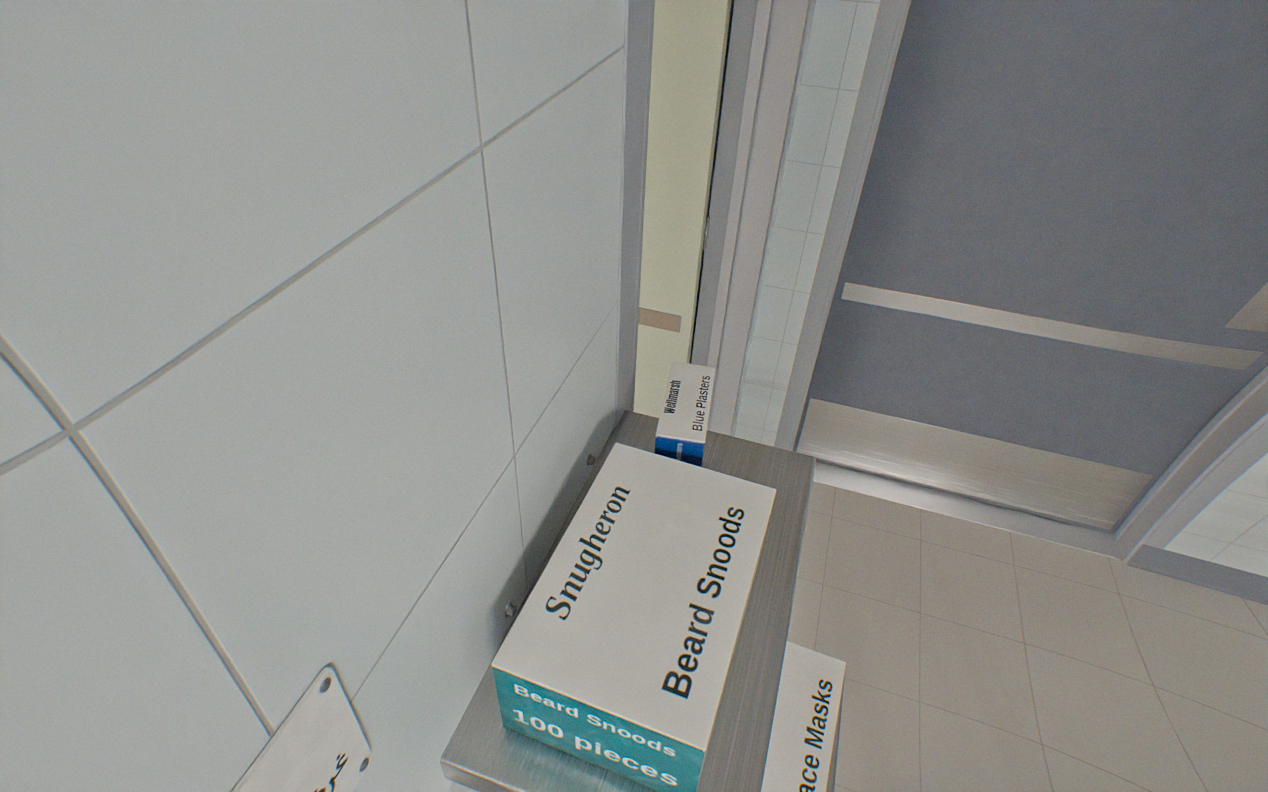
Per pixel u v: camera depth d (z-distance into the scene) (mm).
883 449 2527
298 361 230
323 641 282
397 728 367
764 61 1589
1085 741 1891
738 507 500
